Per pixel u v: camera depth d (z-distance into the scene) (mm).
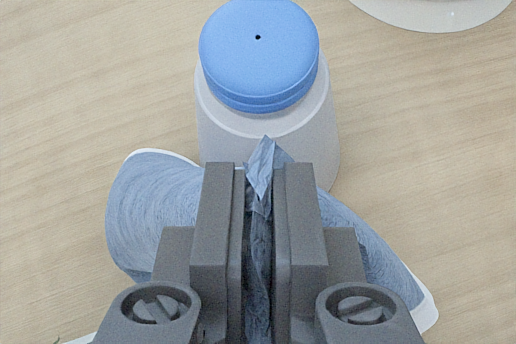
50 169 340
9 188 339
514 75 340
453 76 340
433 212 331
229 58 228
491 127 336
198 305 100
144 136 341
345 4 348
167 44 347
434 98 339
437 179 333
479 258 327
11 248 335
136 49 348
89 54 348
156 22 350
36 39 351
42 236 335
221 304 108
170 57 346
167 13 350
